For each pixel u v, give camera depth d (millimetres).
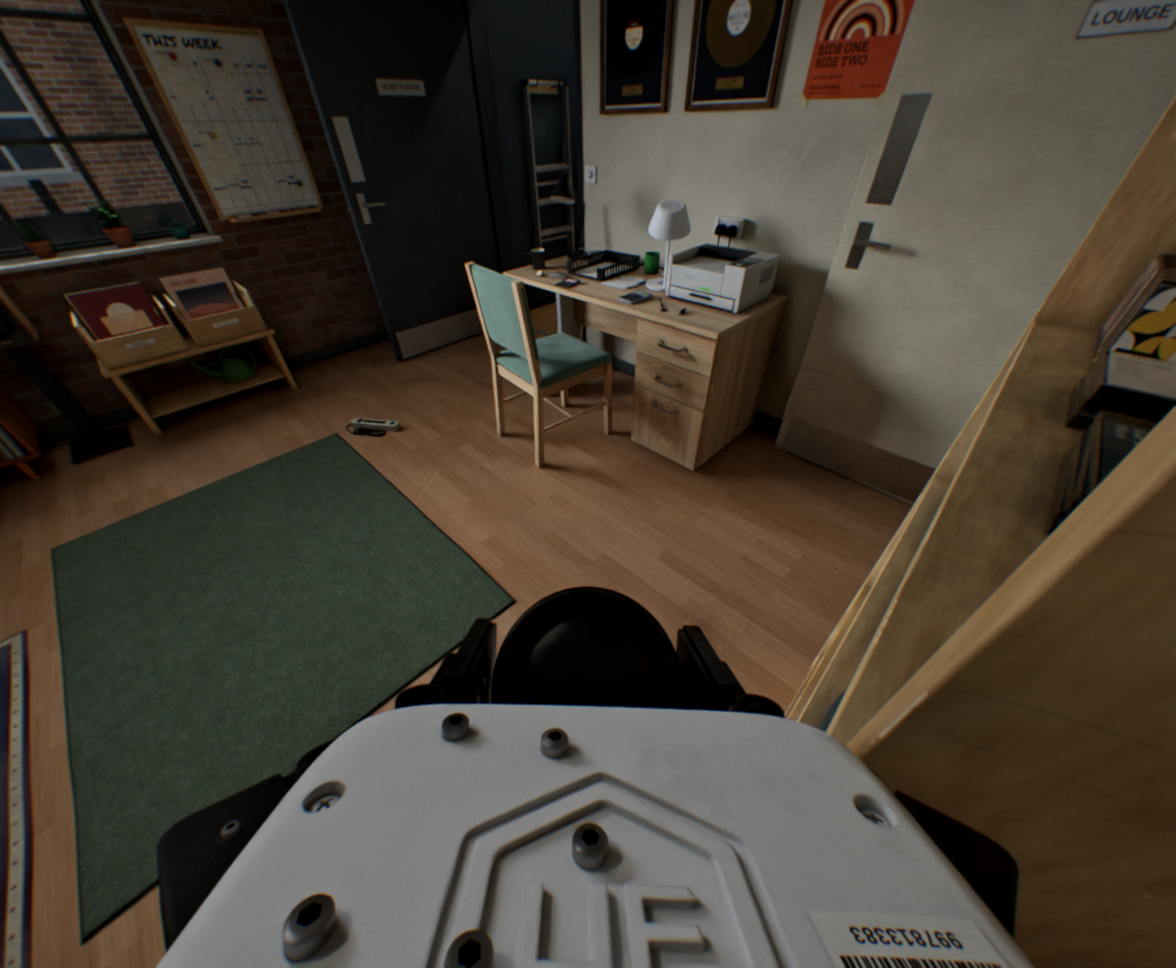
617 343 3019
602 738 76
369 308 3468
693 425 2033
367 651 1492
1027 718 88
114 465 2367
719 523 1933
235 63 2401
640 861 55
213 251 2681
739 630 1529
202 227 2725
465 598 1649
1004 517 355
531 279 2347
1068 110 1203
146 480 2259
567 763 70
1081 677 78
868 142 1636
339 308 3314
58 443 2547
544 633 144
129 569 1793
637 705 133
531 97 3302
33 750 1279
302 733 1294
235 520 2005
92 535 1950
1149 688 72
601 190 2540
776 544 1831
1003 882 76
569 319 2893
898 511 1967
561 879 53
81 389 2533
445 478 2219
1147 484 61
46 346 2371
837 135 1689
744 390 2193
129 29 2111
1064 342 616
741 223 2046
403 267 3024
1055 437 439
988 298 1491
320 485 2188
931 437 1806
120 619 1611
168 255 2549
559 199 2386
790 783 68
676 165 2172
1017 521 351
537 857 55
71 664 1478
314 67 2275
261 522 1991
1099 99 1161
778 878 53
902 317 1685
